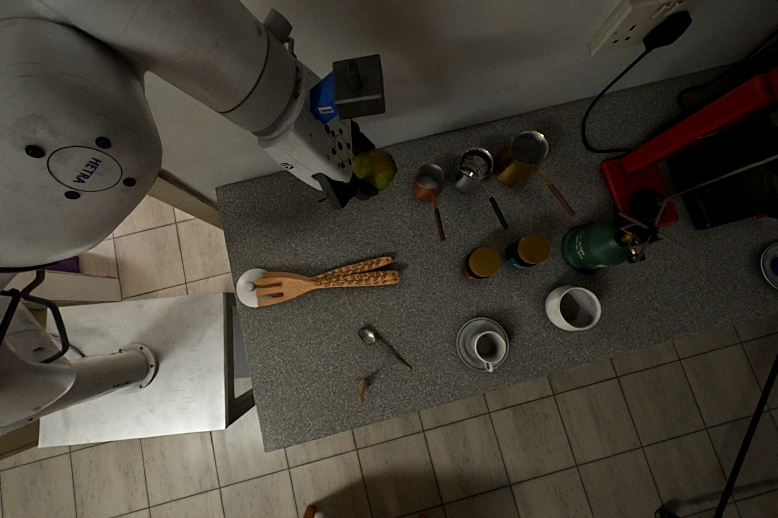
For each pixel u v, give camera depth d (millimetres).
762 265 637
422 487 1408
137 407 744
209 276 1550
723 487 1410
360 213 668
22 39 145
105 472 1416
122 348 755
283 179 679
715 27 576
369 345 627
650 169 663
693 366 1489
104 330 771
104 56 170
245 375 1346
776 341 1507
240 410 818
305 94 244
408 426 1447
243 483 1410
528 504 1398
